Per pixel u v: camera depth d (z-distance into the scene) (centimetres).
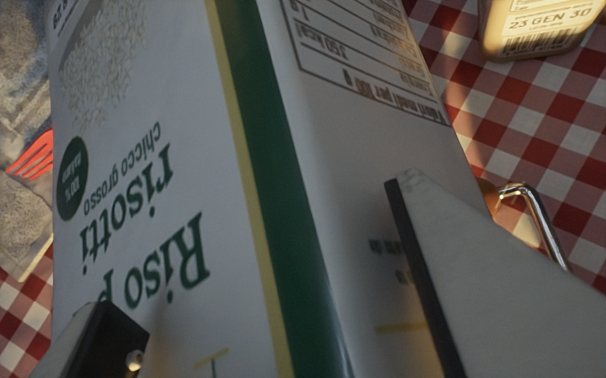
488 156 29.1
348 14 9.6
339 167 6.8
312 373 5.6
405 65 10.3
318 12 8.7
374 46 9.7
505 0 23.7
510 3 23.7
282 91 7.0
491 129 29.4
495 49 28.5
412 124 9.2
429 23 31.5
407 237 5.5
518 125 29.0
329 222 6.2
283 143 6.7
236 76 7.7
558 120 28.6
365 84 8.7
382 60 9.7
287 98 7.0
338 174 6.7
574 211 27.5
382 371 5.5
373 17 10.4
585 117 28.3
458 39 30.9
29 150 33.8
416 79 10.4
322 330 5.6
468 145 29.5
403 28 11.2
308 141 6.7
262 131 7.0
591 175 27.6
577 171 27.8
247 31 7.7
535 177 28.3
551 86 29.0
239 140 7.4
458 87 30.3
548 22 25.5
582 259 27.0
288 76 7.2
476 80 30.1
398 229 5.7
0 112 38.1
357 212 6.6
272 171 6.7
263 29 7.6
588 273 26.8
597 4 24.2
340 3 9.6
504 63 29.9
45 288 35.0
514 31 26.1
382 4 11.1
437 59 31.0
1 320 35.3
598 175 27.6
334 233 6.1
